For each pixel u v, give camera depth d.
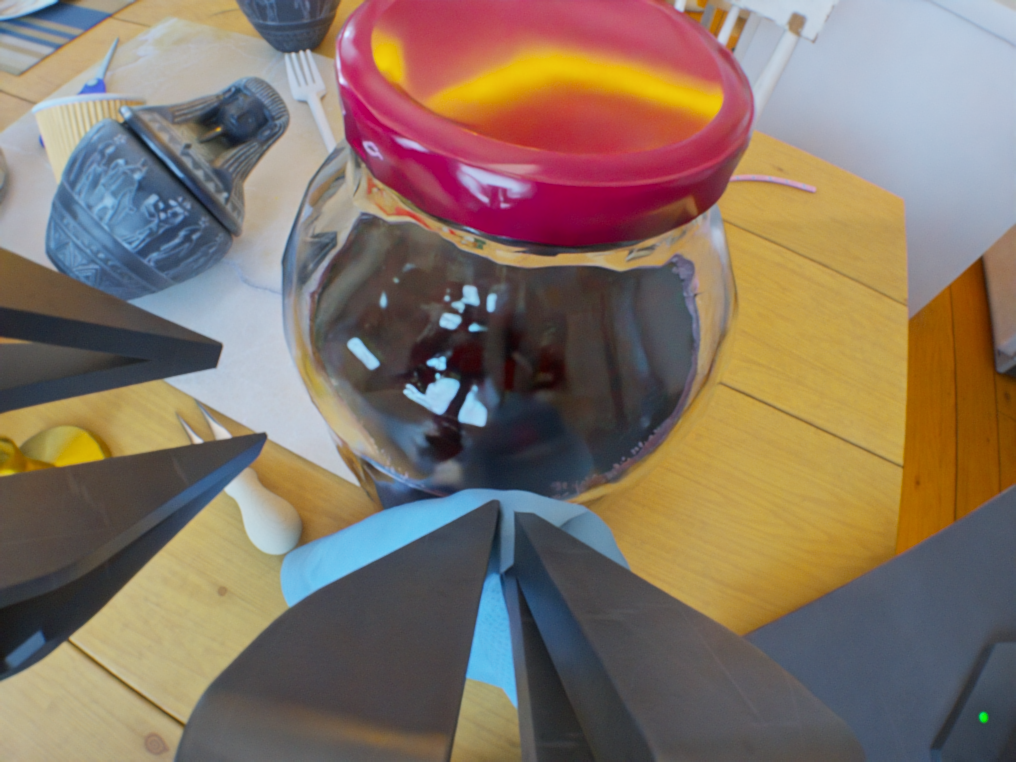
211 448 0.114
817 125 0.874
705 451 0.373
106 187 0.295
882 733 0.256
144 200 0.304
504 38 0.111
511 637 0.092
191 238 0.333
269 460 0.340
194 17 0.598
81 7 0.604
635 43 0.116
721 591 0.326
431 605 0.058
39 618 0.088
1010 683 0.263
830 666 0.274
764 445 0.380
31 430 0.330
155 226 0.313
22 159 0.452
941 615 0.291
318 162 0.474
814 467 0.375
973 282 1.620
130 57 0.544
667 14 0.124
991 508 0.331
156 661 0.274
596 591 0.067
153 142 0.301
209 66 0.540
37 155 0.456
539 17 0.118
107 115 0.359
